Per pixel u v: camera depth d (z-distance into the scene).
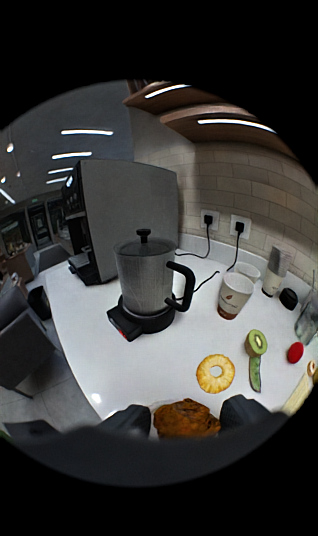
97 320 0.292
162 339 0.238
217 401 0.114
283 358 0.109
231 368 0.152
